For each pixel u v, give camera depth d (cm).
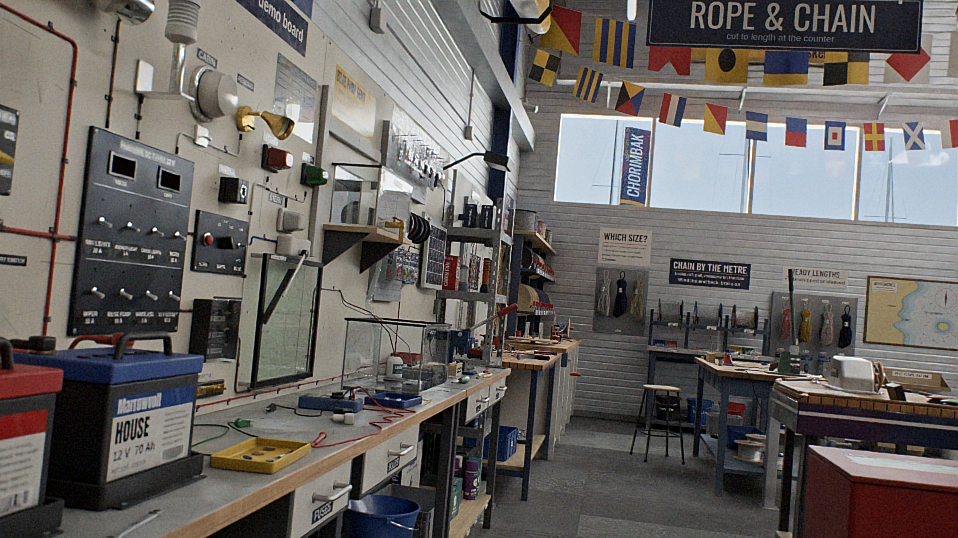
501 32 773.9
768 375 560.6
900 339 891.9
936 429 306.3
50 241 143.5
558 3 939.3
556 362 652.8
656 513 500.7
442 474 306.6
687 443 801.1
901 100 907.4
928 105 902.4
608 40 765.0
